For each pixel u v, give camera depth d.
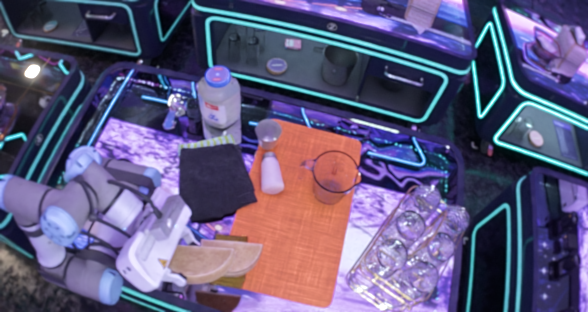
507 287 1.048
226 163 0.992
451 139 1.915
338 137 1.121
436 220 0.841
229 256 0.661
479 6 2.321
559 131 1.831
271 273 0.898
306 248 0.939
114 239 0.692
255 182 1.022
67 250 0.677
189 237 0.692
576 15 2.180
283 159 1.066
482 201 1.734
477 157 1.871
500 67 1.606
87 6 1.595
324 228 0.971
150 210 0.641
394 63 1.508
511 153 1.911
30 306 1.262
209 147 1.003
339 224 0.980
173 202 0.613
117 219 0.582
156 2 1.636
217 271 0.639
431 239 0.758
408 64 1.485
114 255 0.674
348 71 1.719
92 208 0.526
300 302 0.865
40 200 0.488
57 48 2.040
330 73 1.744
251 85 1.977
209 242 0.828
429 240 0.760
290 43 1.913
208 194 0.943
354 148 1.106
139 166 0.796
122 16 1.619
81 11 1.631
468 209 1.705
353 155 1.093
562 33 1.557
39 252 0.579
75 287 0.618
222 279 0.848
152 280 0.554
